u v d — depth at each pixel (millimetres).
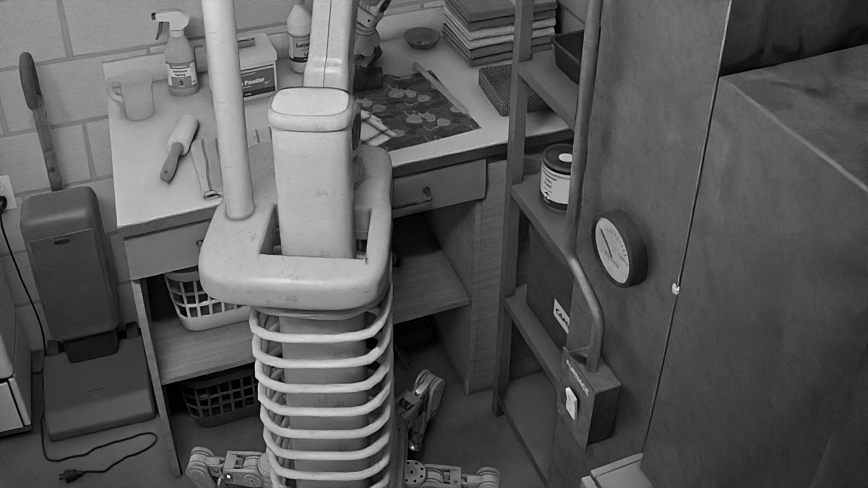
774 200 802
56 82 2267
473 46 2342
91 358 2476
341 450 1707
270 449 1685
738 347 885
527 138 2070
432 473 1957
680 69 948
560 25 2523
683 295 973
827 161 730
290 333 1577
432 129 2099
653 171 1031
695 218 929
